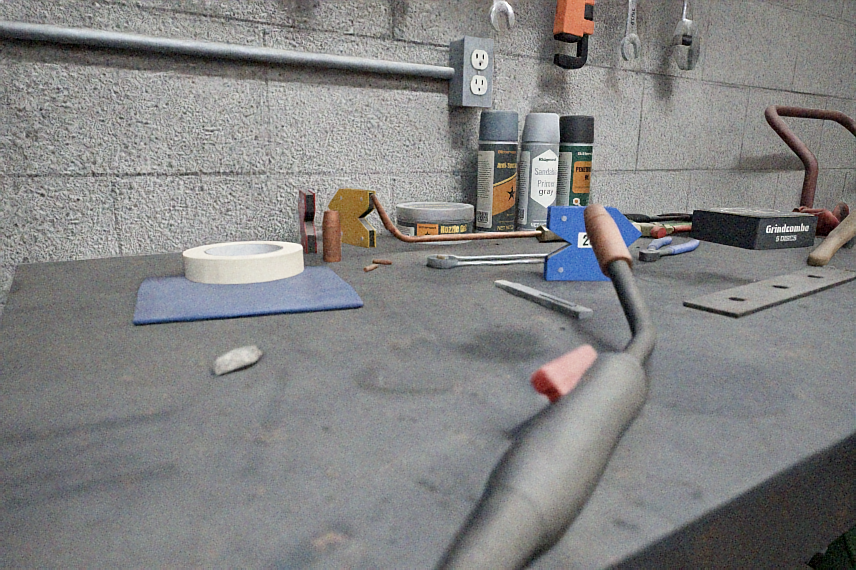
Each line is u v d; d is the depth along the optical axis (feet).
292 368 1.195
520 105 3.438
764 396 1.092
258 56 2.522
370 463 0.839
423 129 3.115
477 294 1.832
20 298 1.703
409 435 0.923
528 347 1.345
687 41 3.823
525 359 1.267
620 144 3.979
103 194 2.365
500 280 1.949
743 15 4.433
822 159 5.559
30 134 2.194
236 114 2.581
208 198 2.587
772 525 1.425
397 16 2.901
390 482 0.792
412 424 0.960
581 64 3.350
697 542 1.231
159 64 2.379
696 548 1.234
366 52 2.852
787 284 1.969
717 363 1.260
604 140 3.885
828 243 2.494
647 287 1.962
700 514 0.734
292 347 1.321
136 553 0.647
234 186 2.637
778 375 1.197
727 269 2.289
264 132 2.669
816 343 1.404
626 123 3.969
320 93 2.769
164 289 1.742
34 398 1.036
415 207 2.874
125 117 2.351
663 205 4.370
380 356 1.272
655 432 0.945
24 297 1.715
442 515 0.722
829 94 5.379
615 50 3.772
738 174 4.835
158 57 2.372
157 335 1.390
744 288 1.900
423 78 3.052
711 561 1.284
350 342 1.361
